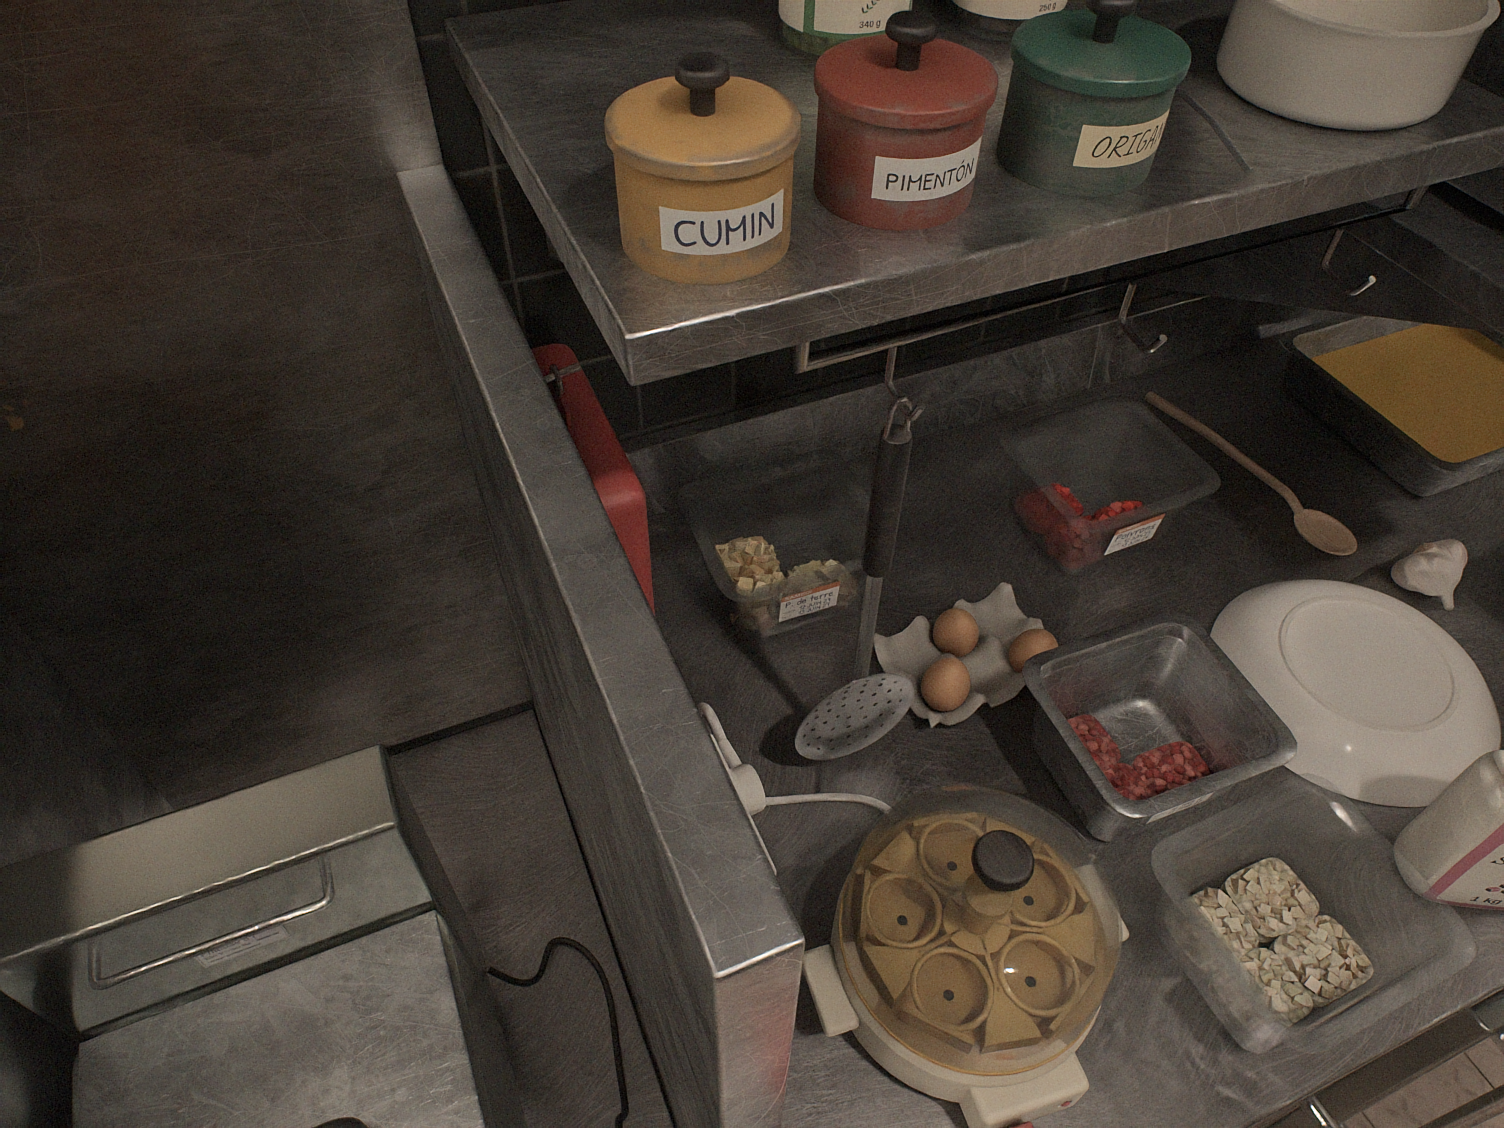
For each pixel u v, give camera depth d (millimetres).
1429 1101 1562
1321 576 1069
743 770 665
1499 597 1052
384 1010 761
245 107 698
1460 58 585
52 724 917
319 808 726
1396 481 1161
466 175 796
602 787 610
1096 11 518
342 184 759
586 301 527
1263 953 780
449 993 770
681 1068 683
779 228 495
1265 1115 729
